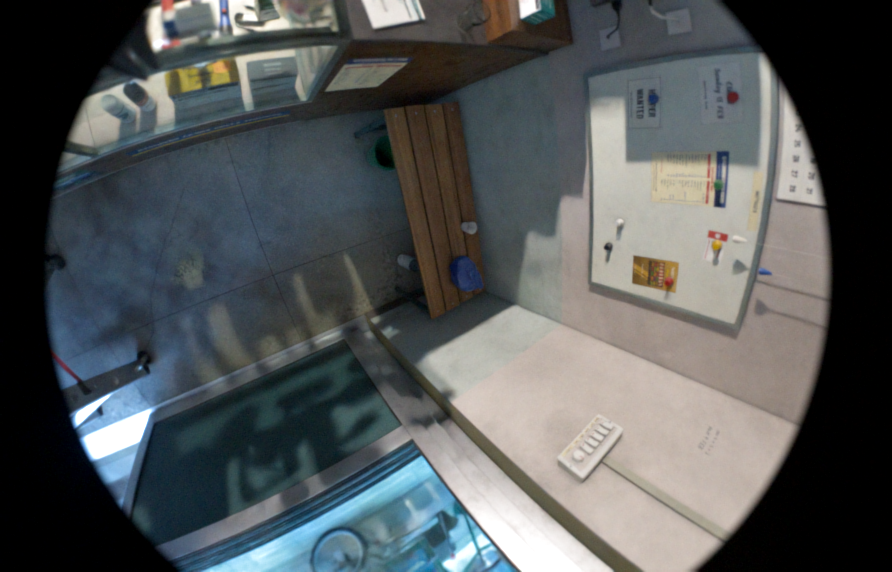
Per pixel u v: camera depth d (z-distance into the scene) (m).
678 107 0.599
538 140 1.032
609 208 0.887
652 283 0.843
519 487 0.768
